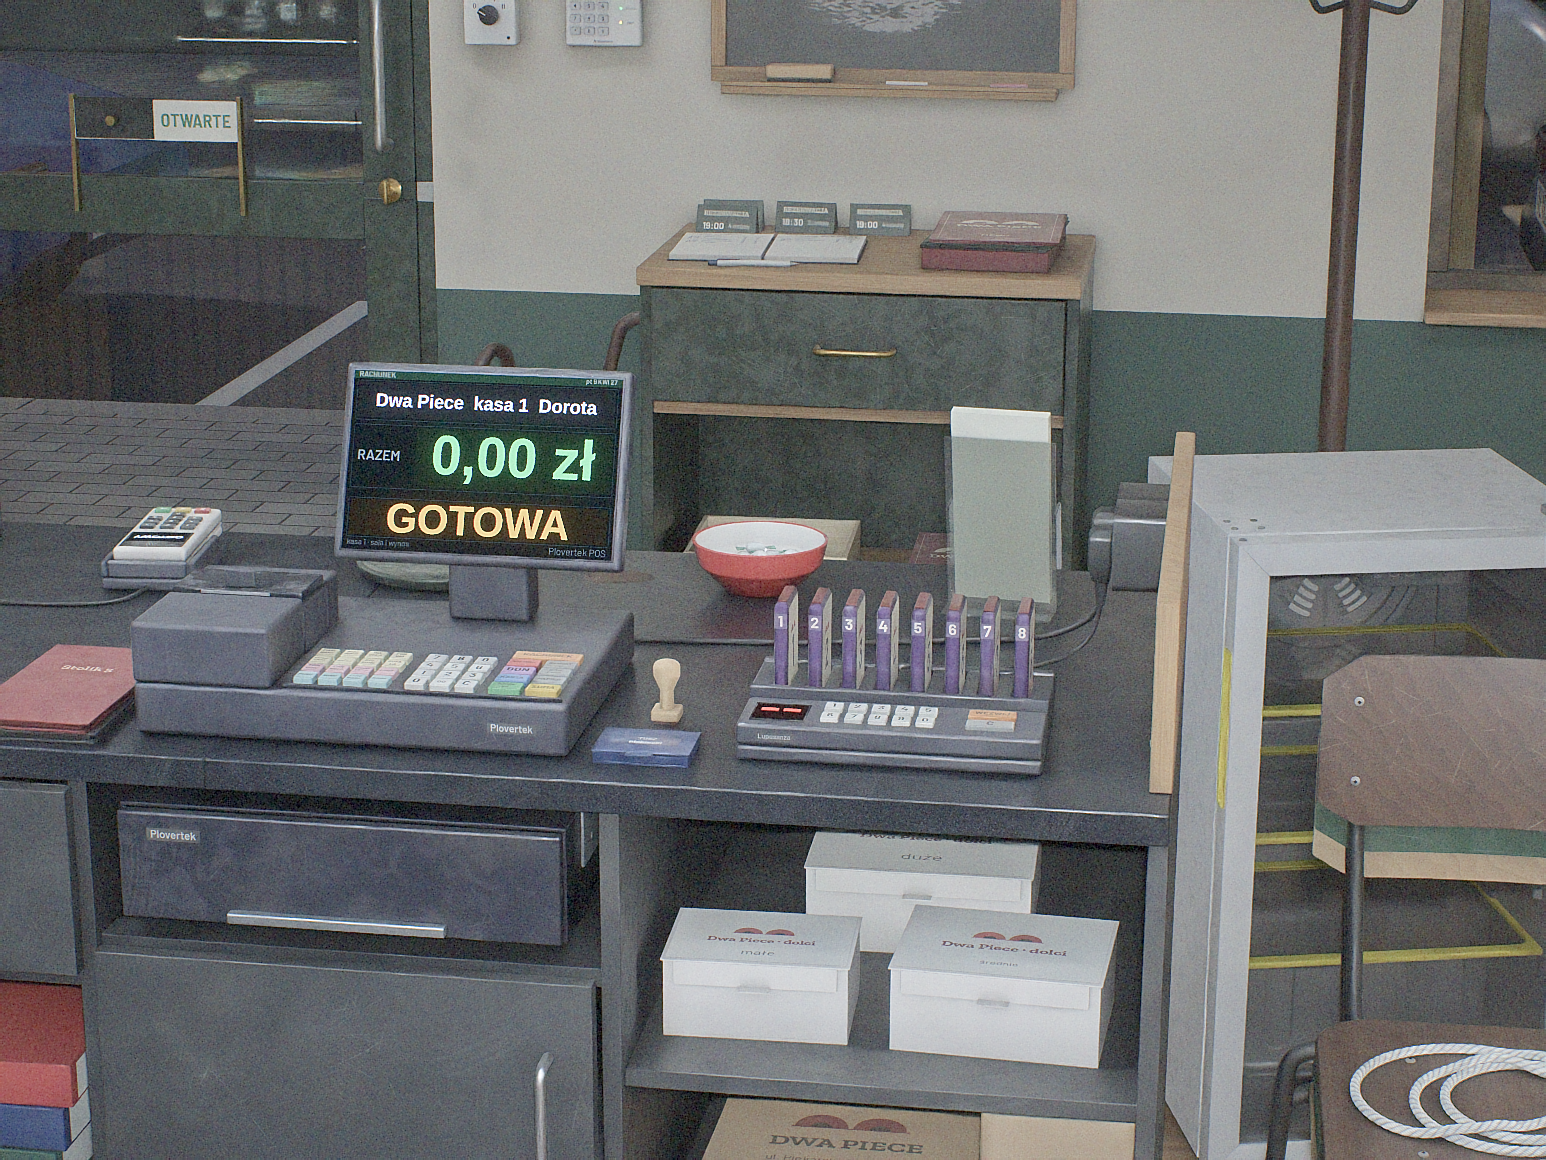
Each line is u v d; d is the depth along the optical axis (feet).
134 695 8.969
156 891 8.656
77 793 8.660
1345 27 14.771
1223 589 11.860
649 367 15.433
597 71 16.473
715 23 16.224
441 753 8.579
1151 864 8.196
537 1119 8.510
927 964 8.737
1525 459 16.253
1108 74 16.037
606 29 16.301
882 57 16.167
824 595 8.754
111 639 9.636
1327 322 15.199
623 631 9.229
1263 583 11.669
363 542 9.172
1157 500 9.364
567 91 16.531
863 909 9.467
